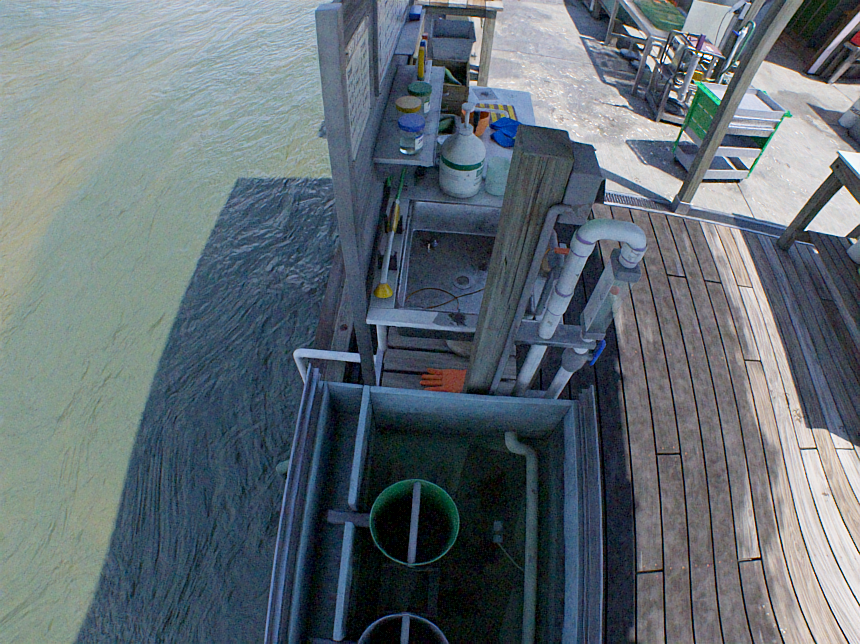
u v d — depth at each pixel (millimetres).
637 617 1676
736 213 3167
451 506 1264
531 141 740
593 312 1111
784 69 5228
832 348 2502
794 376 2372
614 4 4278
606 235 891
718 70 3369
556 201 802
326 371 2205
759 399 2283
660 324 2538
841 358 2460
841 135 4222
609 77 4224
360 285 1276
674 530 1896
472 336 1521
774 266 2882
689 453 2112
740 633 1611
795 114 4413
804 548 1810
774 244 3016
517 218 845
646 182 3250
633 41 4420
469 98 2107
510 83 3936
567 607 1119
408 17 1663
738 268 2834
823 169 3759
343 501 1406
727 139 3223
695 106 2966
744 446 2129
